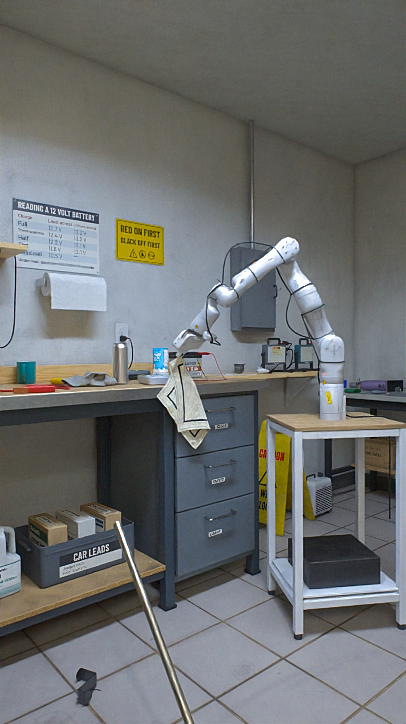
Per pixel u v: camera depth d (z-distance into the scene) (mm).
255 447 2324
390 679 1581
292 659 1688
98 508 2111
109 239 2504
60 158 2336
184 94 2759
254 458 2321
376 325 3716
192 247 2841
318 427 1795
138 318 2617
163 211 2711
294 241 1960
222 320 2992
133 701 1491
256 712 1442
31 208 2247
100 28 2190
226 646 1764
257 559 2340
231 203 3029
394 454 3293
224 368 3006
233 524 2215
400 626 1861
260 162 3185
